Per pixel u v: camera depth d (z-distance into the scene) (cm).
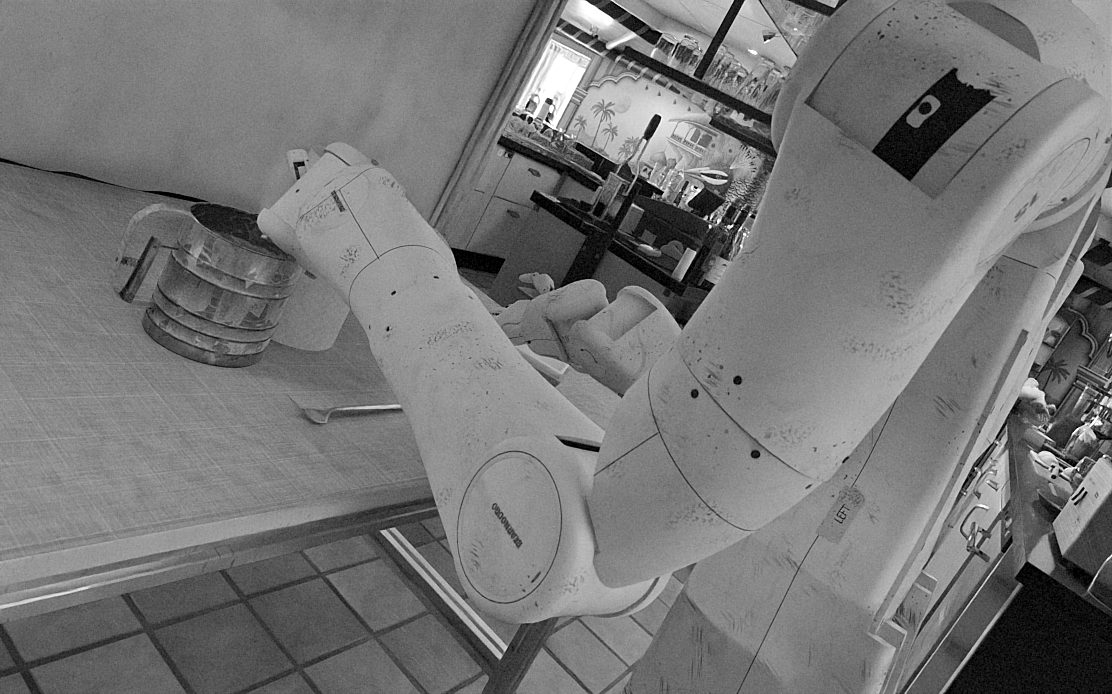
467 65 154.2
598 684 191.6
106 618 138.1
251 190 130.1
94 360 71.0
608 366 82.1
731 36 566.0
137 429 65.2
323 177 59.8
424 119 153.8
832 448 31.3
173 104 112.8
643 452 32.8
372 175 55.2
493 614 35.5
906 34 29.6
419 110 151.4
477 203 472.9
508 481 37.0
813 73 31.1
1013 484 224.9
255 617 155.8
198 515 59.7
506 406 39.6
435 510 88.1
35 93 99.7
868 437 50.2
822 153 30.4
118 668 130.8
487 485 37.8
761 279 31.2
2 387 61.4
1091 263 658.5
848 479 49.9
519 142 477.5
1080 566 141.2
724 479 31.4
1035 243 42.4
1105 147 36.6
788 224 30.9
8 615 51.0
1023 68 28.2
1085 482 165.7
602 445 34.5
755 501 31.9
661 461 32.2
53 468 56.4
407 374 45.2
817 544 47.2
